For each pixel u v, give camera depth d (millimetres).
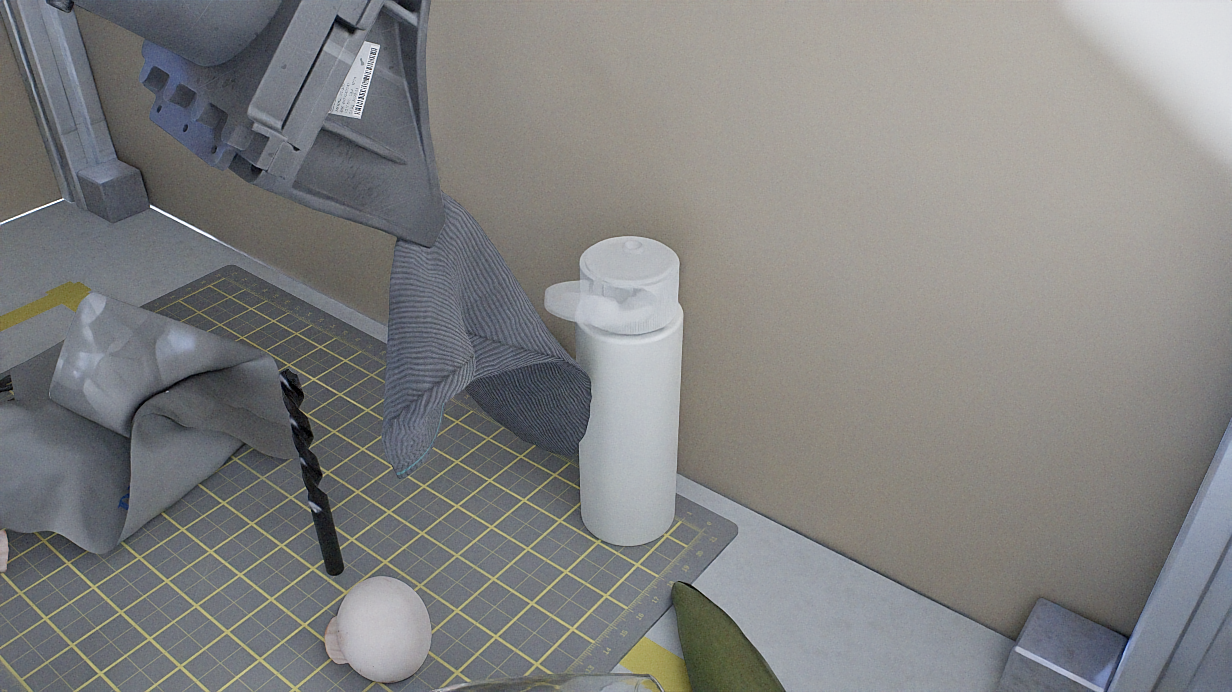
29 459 506
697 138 442
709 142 438
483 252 361
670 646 460
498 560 499
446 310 337
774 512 525
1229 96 305
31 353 647
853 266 422
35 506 495
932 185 382
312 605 474
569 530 517
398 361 325
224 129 251
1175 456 371
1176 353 353
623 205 488
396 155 314
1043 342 384
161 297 700
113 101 777
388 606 424
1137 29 312
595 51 454
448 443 573
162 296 701
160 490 504
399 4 292
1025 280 377
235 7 244
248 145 253
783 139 414
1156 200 333
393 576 490
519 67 488
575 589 484
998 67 346
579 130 483
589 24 449
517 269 562
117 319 511
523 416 445
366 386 617
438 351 324
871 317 429
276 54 246
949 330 408
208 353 553
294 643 456
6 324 675
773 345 471
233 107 251
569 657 451
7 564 492
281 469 553
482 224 562
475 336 374
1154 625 365
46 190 819
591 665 448
